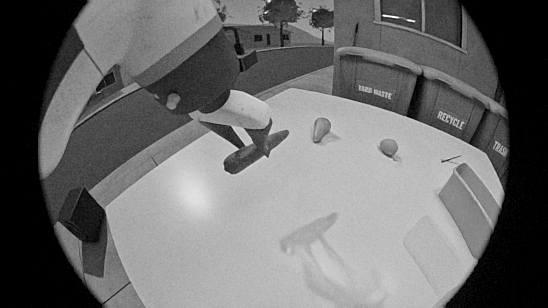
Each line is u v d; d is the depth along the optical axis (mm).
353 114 801
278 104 931
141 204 395
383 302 165
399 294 165
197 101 138
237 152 313
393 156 519
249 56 215
